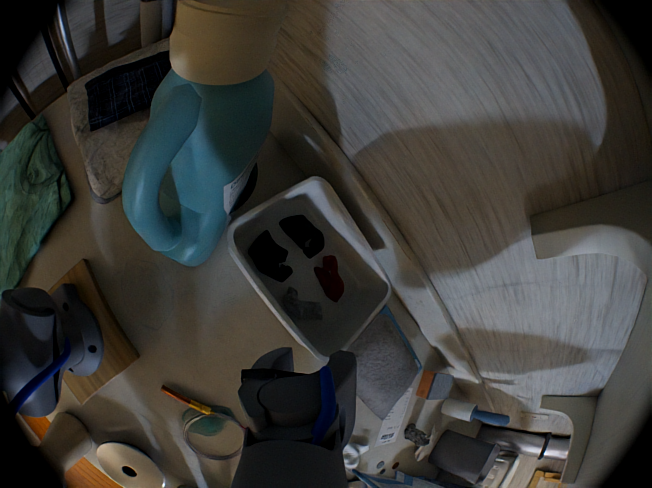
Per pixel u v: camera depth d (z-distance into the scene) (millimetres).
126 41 214
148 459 112
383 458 322
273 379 133
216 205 173
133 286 193
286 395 113
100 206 176
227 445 199
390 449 337
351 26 158
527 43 73
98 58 179
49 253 115
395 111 209
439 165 218
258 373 135
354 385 152
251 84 98
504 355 319
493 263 241
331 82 228
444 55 133
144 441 133
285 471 59
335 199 290
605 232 78
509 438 446
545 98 94
